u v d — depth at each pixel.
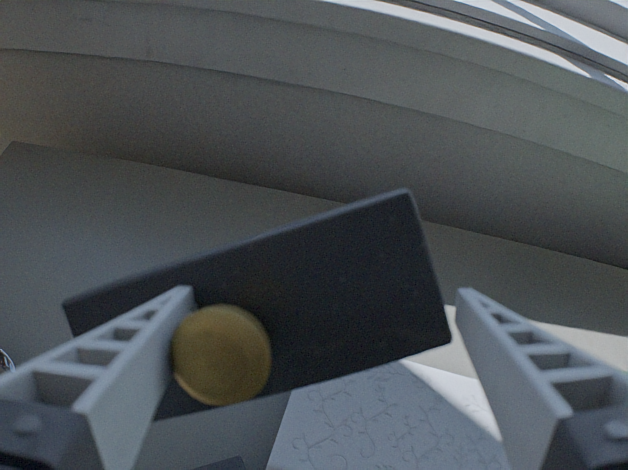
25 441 0.056
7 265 0.356
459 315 0.123
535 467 0.068
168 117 0.481
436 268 0.424
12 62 0.441
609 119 0.380
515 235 0.536
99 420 0.068
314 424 0.293
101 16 0.380
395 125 0.450
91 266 0.371
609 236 0.509
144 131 0.500
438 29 0.339
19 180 0.419
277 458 0.275
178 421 0.304
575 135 0.403
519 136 0.418
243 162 0.516
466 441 0.297
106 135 0.511
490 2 0.362
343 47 0.382
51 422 0.061
